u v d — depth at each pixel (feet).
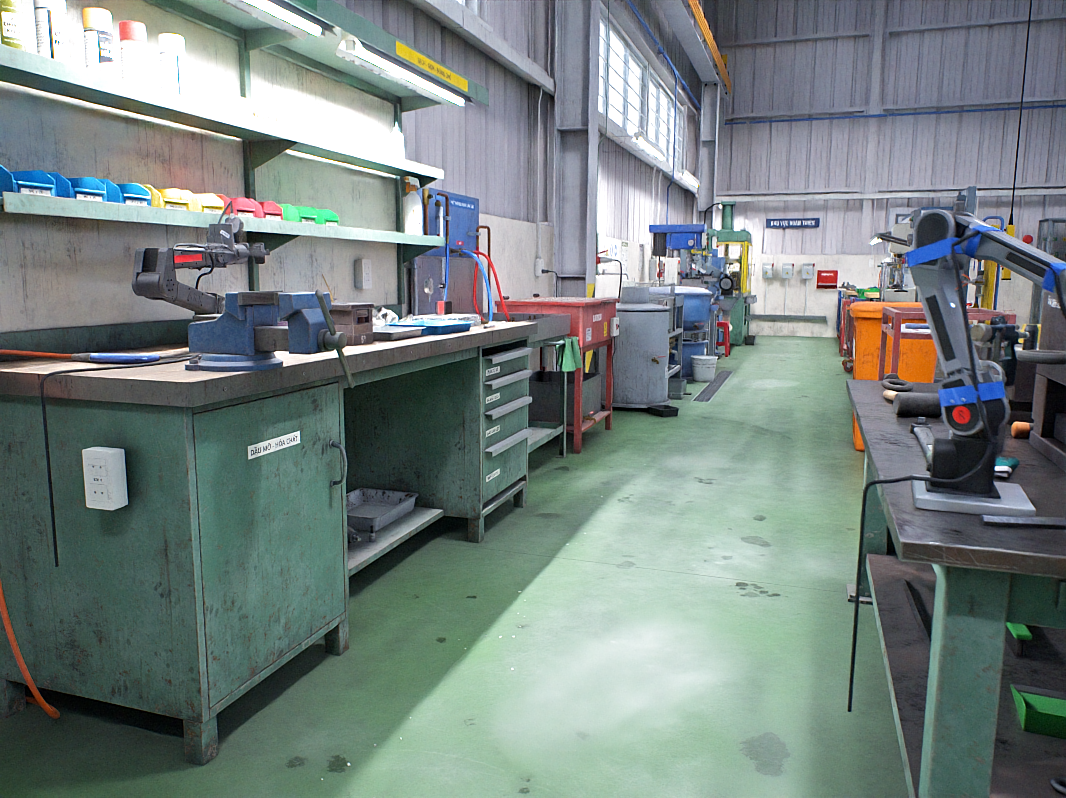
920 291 4.219
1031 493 4.336
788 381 27.201
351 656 7.524
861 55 44.901
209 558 5.754
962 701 3.793
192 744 5.842
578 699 6.787
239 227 7.617
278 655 6.593
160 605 5.757
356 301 11.503
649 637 7.954
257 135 8.682
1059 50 42.011
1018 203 43.458
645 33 31.974
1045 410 5.317
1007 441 5.700
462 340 9.475
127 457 5.666
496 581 9.378
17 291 6.579
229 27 8.648
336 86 10.740
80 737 6.191
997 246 3.885
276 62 9.536
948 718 3.823
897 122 44.784
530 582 9.353
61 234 6.935
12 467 6.042
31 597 6.167
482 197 17.246
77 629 6.056
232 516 5.964
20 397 5.917
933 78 43.938
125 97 6.824
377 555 9.145
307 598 6.942
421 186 12.311
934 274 4.115
